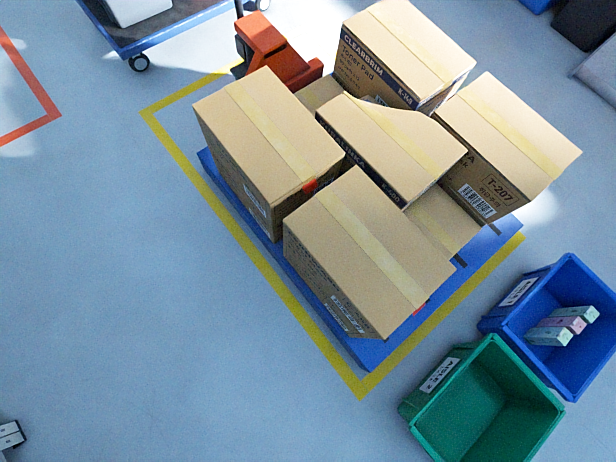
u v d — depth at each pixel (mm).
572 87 1762
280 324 1243
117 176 1395
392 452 1130
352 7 1841
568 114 1697
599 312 1223
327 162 877
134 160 1426
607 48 1566
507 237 1282
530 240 1440
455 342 1269
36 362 1140
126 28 1452
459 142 930
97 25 1450
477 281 1358
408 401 1113
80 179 1378
